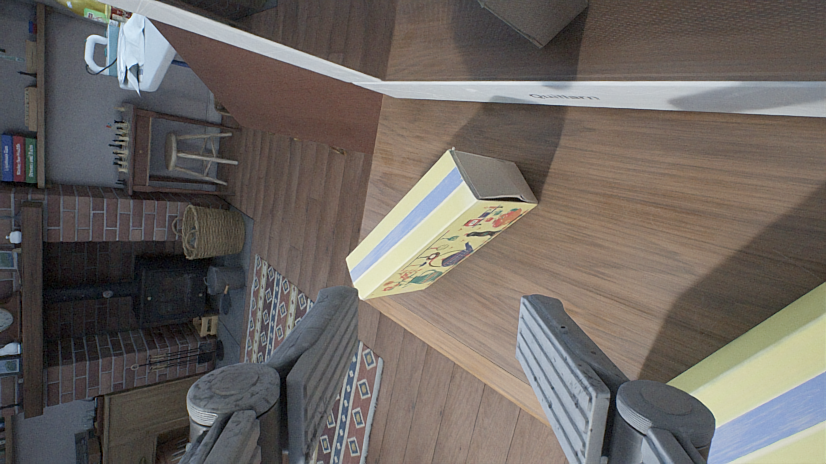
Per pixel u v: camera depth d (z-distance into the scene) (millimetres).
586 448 84
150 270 3075
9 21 2525
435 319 318
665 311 200
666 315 200
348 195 2033
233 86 796
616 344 217
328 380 103
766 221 172
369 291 273
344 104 533
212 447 63
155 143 3231
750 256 176
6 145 2511
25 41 2519
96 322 3275
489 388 1387
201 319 3859
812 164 162
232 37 215
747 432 124
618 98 181
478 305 287
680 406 75
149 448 3453
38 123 2574
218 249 2990
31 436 3206
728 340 182
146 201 2922
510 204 230
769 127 171
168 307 3404
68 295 2884
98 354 3051
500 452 1354
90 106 2899
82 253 3086
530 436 1270
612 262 219
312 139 727
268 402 75
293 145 2483
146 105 3122
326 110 587
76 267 3081
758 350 125
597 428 83
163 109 3204
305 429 85
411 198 238
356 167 1980
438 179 221
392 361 1775
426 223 230
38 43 2476
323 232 2216
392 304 358
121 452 3303
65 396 2914
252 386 76
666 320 200
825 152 159
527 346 128
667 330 200
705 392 132
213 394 74
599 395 82
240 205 3161
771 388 120
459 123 300
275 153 2678
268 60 586
